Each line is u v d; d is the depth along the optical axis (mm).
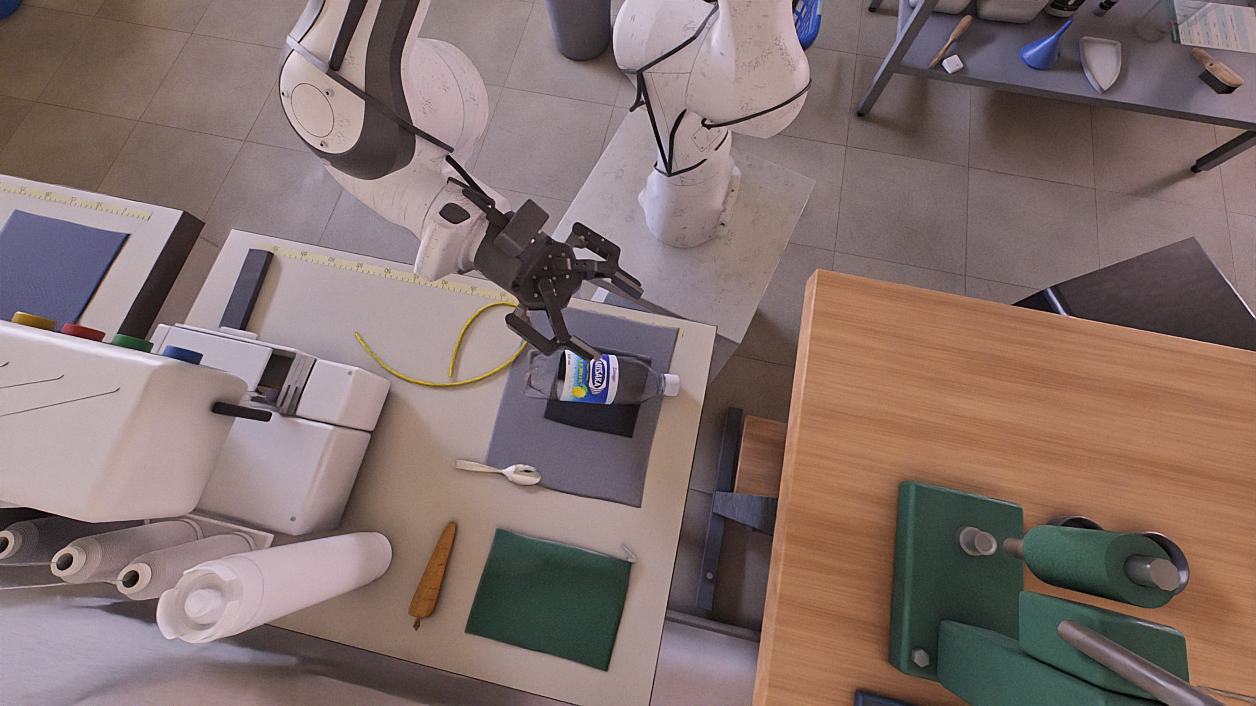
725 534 1353
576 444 675
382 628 613
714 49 509
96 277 753
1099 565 319
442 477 665
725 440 1381
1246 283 1550
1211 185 1653
